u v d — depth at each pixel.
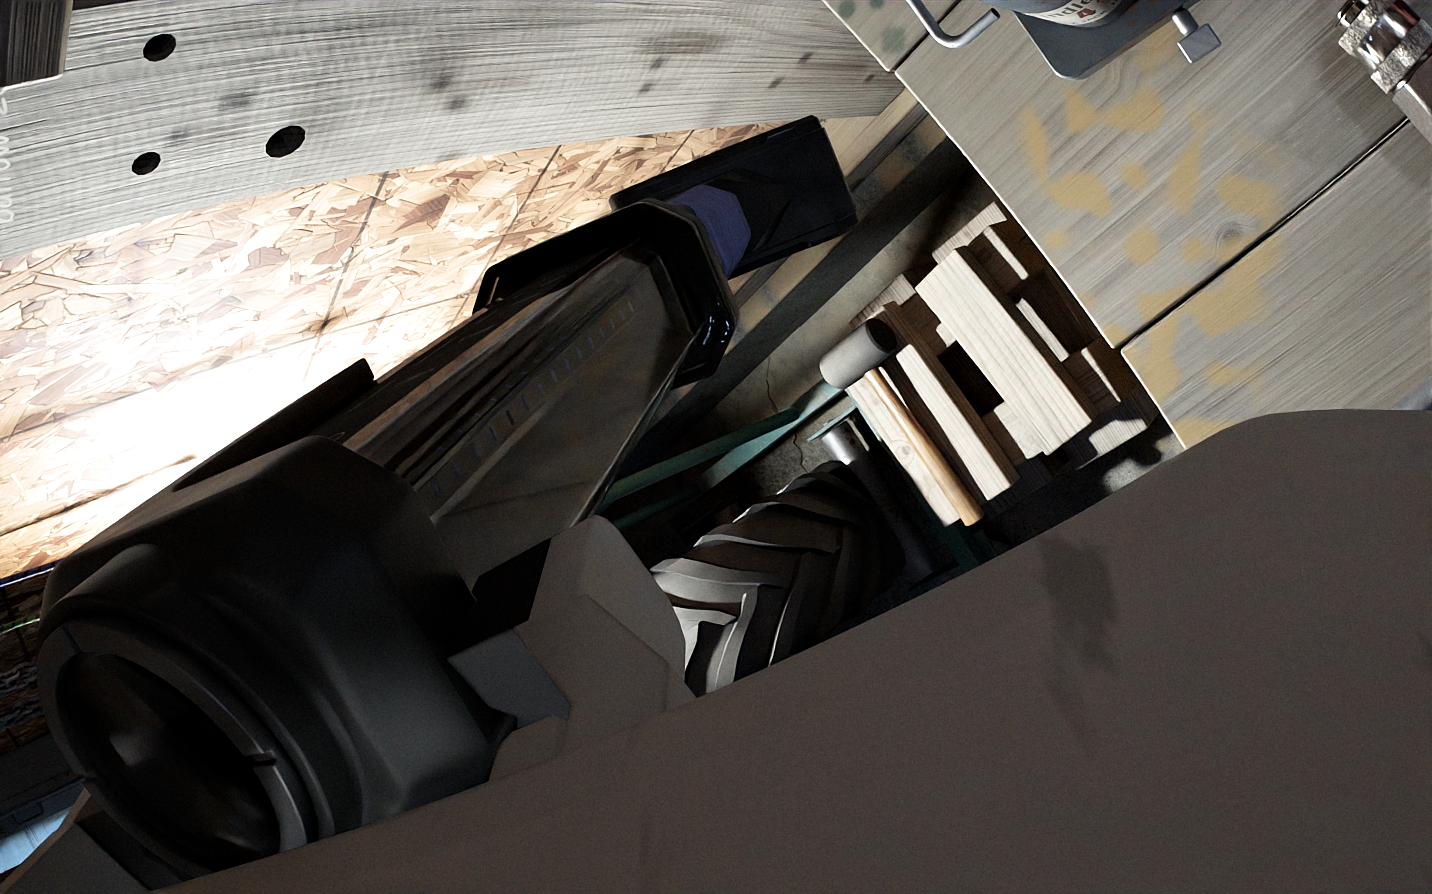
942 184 1.416
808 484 1.393
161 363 0.771
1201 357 0.471
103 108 0.414
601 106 0.753
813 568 1.310
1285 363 0.436
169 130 0.466
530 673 0.081
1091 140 0.477
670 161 1.074
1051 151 0.496
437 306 1.046
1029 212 0.518
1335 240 0.396
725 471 1.805
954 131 0.533
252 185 0.563
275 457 0.082
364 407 0.126
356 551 0.075
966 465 1.289
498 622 0.081
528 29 0.600
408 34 0.530
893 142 1.217
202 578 0.073
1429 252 0.358
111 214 0.489
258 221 0.695
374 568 0.076
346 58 0.515
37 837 2.575
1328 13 0.356
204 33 0.420
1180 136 0.440
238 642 0.071
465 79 0.609
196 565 0.074
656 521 2.199
